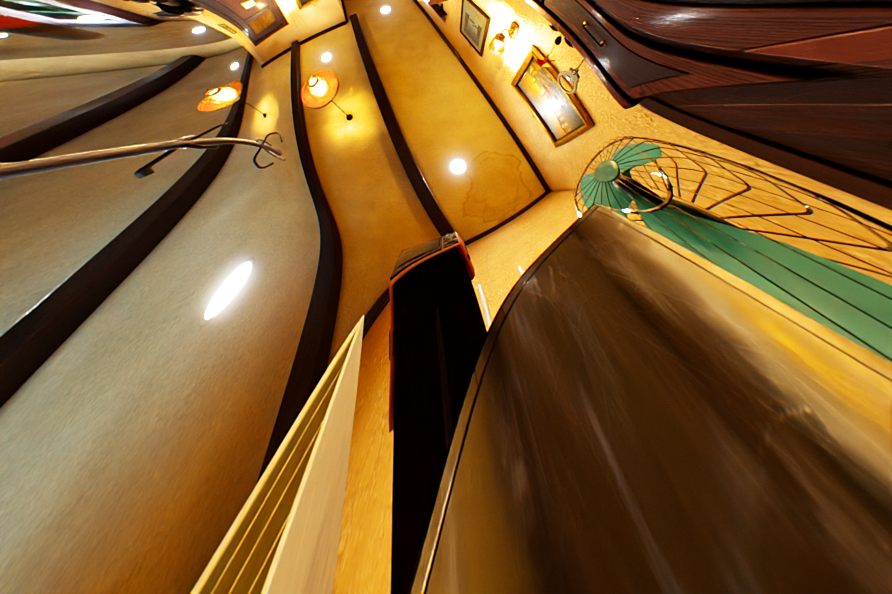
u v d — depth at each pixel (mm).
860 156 488
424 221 1609
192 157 2015
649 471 63
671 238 298
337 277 1263
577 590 62
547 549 65
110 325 1452
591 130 957
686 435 63
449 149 2079
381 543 719
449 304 566
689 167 636
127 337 1407
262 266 1400
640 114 653
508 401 75
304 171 1785
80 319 1487
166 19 3690
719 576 58
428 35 3088
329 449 609
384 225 1570
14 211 1972
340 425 635
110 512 1192
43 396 1389
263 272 1383
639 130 679
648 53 318
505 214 1571
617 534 62
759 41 262
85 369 1393
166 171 1962
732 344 69
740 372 67
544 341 77
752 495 60
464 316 557
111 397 1321
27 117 2616
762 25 257
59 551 1194
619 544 61
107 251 1571
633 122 685
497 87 2087
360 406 942
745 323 72
